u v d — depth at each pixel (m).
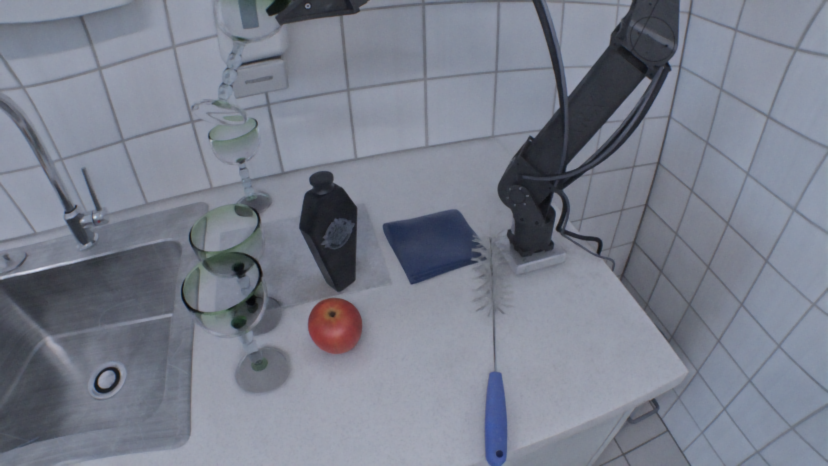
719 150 0.922
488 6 0.772
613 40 0.412
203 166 0.801
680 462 1.165
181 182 0.804
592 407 0.458
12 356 0.656
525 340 0.540
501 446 0.415
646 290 1.329
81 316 0.733
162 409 0.454
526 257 0.631
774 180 0.772
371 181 0.830
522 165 0.549
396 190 0.804
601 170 1.117
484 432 0.445
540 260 0.626
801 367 0.760
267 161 0.839
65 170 0.695
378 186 0.816
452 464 0.417
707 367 1.069
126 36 0.602
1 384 0.623
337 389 0.492
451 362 0.519
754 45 0.737
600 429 0.610
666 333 1.251
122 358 0.706
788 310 0.779
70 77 0.604
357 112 0.835
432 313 0.580
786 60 0.680
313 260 0.662
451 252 0.660
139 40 0.615
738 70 0.797
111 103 0.661
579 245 0.646
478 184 0.813
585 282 0.612
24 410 0.604
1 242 0.722
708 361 1.064
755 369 0.886
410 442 0.439
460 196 0.785
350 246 0.584
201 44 0.662
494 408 0.444
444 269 0.636
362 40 0.751
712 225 0.998
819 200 0.676
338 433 0.448
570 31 0.847
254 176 0.850
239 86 0.638
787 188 0.742
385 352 0.533
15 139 0.626
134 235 0.722
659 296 1.267
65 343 0.723
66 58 0.583
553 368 0.504
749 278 0.890
